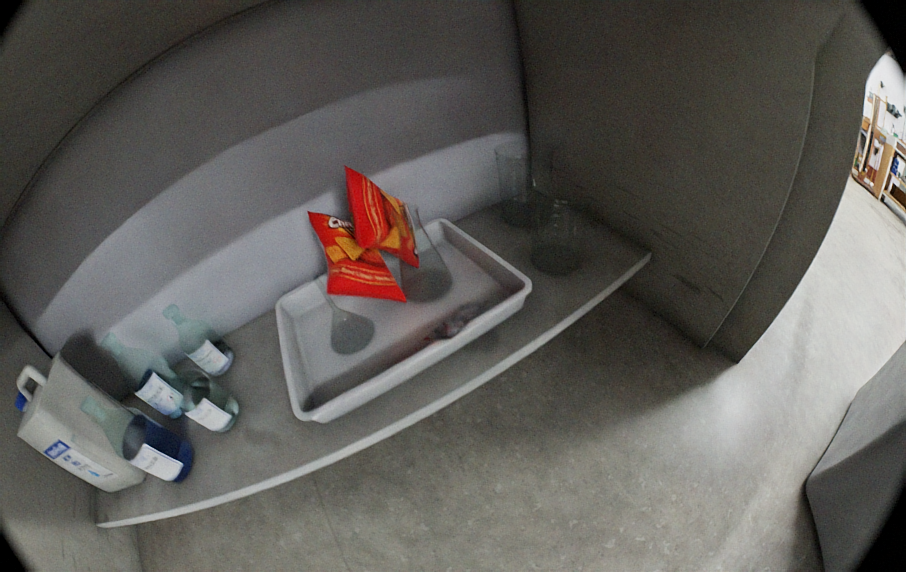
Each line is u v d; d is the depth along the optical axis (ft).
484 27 1.292
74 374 0.600
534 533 0.862
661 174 1.116
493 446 1.206
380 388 1.055
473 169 1.869
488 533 0.903
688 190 1.013
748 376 0.999
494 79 1.539
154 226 1.035
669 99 0.858
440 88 1.440
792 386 0.791
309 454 0.932
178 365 1.404
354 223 1.240
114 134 0.659
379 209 1.248
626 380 1.276
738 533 0.462
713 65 0.571
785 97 0.358
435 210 1.915
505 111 1.713
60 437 0.355
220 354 1.262
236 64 0.870
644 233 1.389
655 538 0.665
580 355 1.459
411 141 1.561
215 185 1.143
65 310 0.769
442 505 1.033
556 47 1.208
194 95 0.839
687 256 1.170
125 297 1.069
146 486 0.740
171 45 0.565
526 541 0.842
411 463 1.207
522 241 1.659
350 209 1.273
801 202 0.516
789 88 0.320
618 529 0.764
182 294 1.307
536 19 1.172
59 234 0.615
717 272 1.020
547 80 1.423
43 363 0.598
